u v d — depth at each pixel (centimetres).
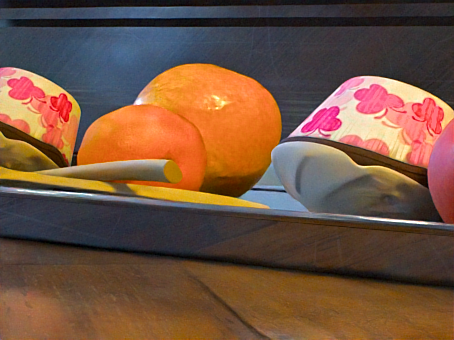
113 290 37.8
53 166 62.9
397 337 31.7
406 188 46.6
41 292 37.1
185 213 44.6
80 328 31.7
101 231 47.0
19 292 37.0
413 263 40.6
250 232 43.5
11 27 107.9
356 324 33.4
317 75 92.9
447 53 87.5
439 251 39.9
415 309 36.0
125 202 45.2
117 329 31.7
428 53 88.3
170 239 45.4
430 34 88.1
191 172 58.7
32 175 54.2
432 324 33.7
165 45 99.8
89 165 55.6
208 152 64.0
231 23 96.6
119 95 102.5
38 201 48.1
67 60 105.0
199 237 44.7
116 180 57.7
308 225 42.1
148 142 57.4
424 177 46.7
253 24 95.6
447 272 40.0
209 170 64.5
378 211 47.3
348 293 38.6
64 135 63.9
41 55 106.4
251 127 64.7
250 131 64.7
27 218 48.7
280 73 94.5
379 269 41.3
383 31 89.9
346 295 38.2
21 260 43.8
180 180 52.7
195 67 66.1
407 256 40.6
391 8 89.9
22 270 41.4
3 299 35.7
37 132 62.3
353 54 91.3
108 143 57.6
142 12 101.2
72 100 64.8
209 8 97.9
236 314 34.4
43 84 63.7
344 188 47.0
